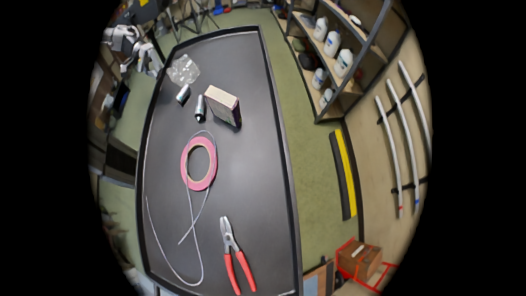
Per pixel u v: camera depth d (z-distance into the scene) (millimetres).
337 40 761
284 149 239
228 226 195
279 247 193
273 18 2292
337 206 952
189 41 408
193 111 297
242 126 286
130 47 128
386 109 556
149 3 237
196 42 426
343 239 805
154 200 200
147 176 219
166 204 203
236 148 266
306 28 1136
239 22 2145
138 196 176
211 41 427
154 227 172
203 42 428
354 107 1019
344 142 1131
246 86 331
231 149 265
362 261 404
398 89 379
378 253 318
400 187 339
